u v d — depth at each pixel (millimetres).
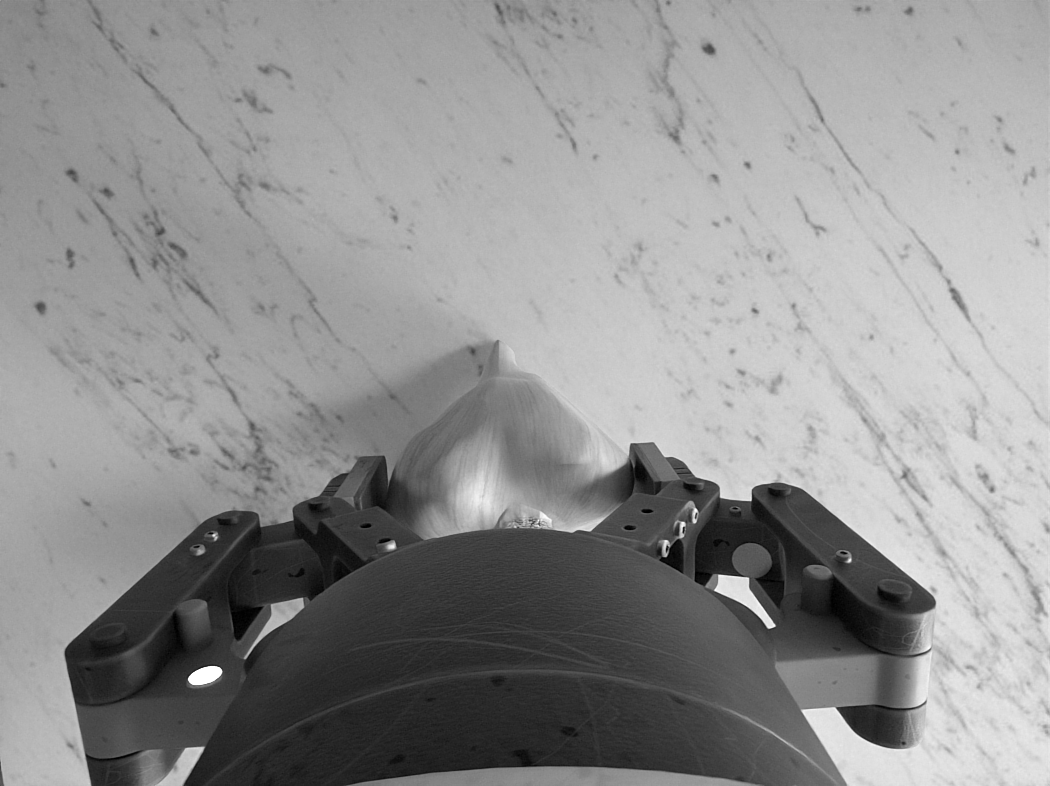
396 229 231
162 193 228
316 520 156
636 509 142
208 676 113
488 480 183
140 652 109
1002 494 240
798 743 61
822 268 236
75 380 229
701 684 60
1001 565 241
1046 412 240
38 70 225
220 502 232
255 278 230
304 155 229
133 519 231
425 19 229
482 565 75
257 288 230
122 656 107
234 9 227
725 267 235
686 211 234
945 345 238
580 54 231
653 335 235
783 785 52
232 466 231
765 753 55
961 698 242
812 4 233
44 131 226
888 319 237
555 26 230
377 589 75
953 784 243
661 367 235
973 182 237
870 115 235
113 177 227
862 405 238
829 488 238
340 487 179
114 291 228
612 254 233
